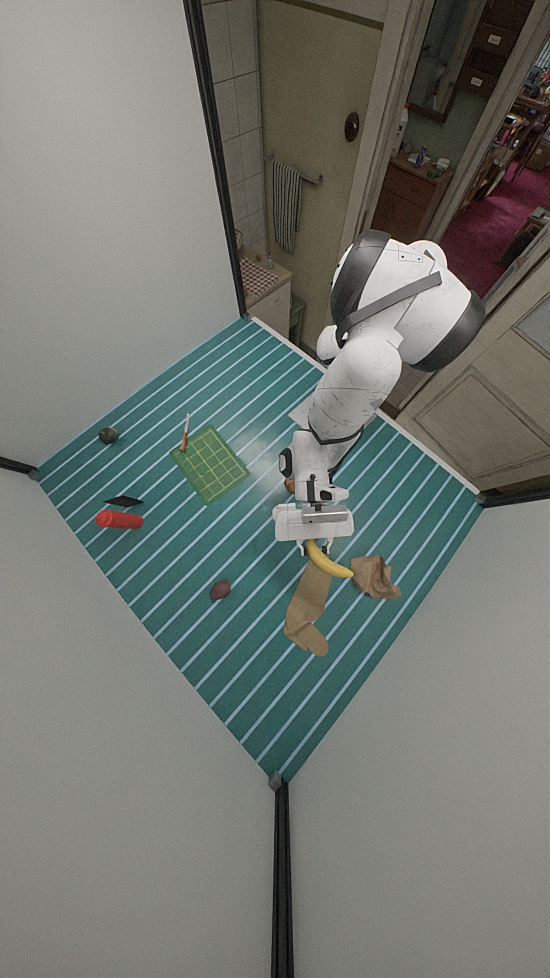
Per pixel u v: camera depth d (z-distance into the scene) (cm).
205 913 31.0
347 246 119.4
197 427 88.4
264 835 45.9
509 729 33.7
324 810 46.0
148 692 52.6
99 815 31.3
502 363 102.4
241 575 73.7
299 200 115.7
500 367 104.0
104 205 50.9
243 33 80.0
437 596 68.7
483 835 27.8
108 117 42.6
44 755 31.9
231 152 103.6
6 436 68.4
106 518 61.4
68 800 30.2
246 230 135.7
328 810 45.4
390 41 65.3
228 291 91.8
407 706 49.8
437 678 49.3
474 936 22.8
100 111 41.5
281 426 89.4
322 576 74.0
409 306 24.9
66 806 29.7
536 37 116.1
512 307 88.1
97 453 84.4
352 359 27.0
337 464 57.6
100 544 75.1
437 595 69.0
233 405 91.6
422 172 167.8
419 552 77.0
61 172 43.3
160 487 81.3
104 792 33.6
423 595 73.1
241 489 81.8
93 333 67.6
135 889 28.3
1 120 35.3
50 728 34.7
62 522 75.2
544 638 38.8
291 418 89.6
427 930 25.4
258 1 76.5
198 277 79.0
